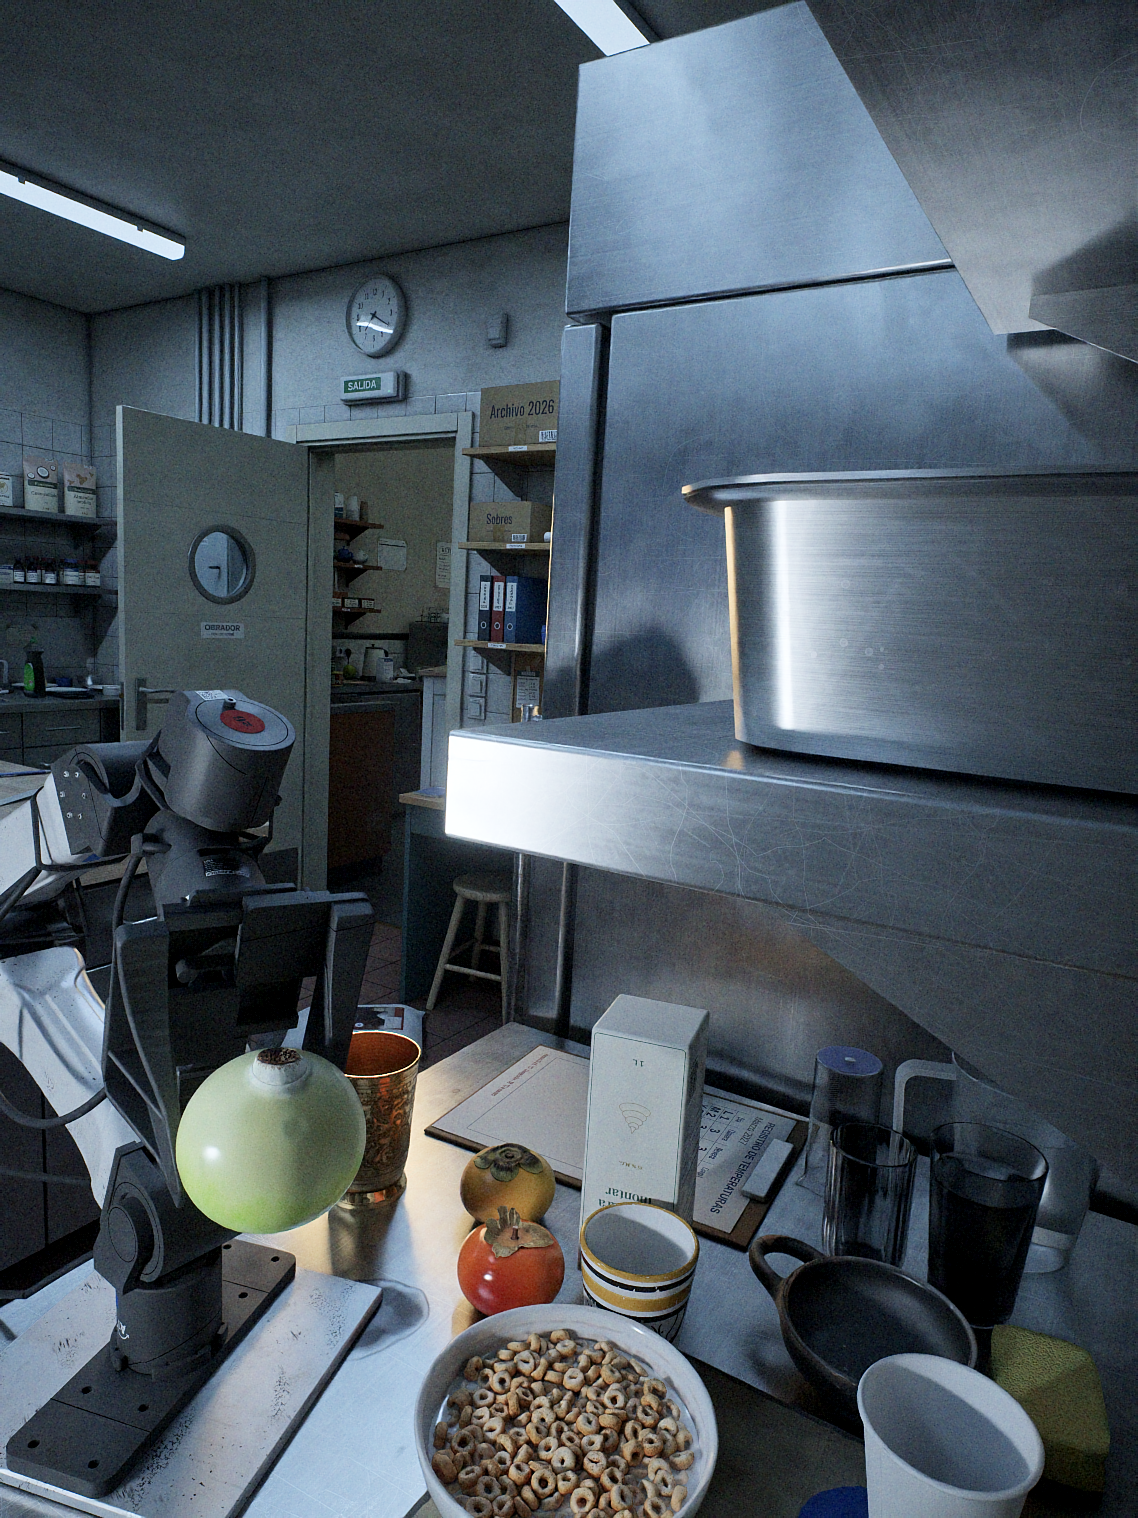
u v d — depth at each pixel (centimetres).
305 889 48.8
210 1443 55.5
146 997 42.6
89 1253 65.5
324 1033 47.5
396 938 409.3
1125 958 17.9
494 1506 48.2
